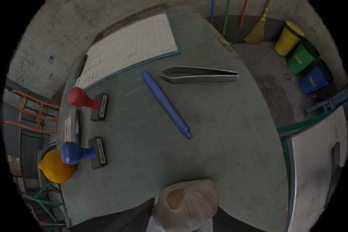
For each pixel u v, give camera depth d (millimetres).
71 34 480
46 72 605
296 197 83
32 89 604
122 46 206
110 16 526
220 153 117
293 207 79
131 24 241
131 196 118
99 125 159
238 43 1079
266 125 113
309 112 677
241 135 117
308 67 663
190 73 153
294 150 112
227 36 975
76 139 149
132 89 164
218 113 130
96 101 146
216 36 168
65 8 250
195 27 186
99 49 233
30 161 896
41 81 638
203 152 121
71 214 117
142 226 56
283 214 67
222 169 111
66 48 560
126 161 134
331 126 86
